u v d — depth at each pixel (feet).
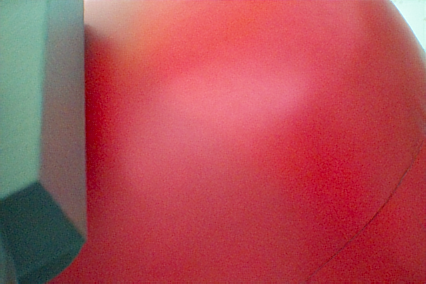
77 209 0.208
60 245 0.204
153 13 0.290
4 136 0.217
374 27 0.286
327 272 0.278
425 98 0.295
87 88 0.276
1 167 0.207
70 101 0.239
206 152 0.264
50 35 0.250
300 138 0.268
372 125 0.277
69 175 0.214
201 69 0.268
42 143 0.208
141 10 0.295
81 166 0.224
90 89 0.275
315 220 0.273
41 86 0.226
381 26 0.289
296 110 0.268
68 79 0.246
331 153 0.271
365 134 0.276
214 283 0.271
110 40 0.289
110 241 0.265
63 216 0.201
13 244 0.203
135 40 0.283
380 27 0.288
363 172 0.276
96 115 0.269
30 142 0.209
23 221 0.200
